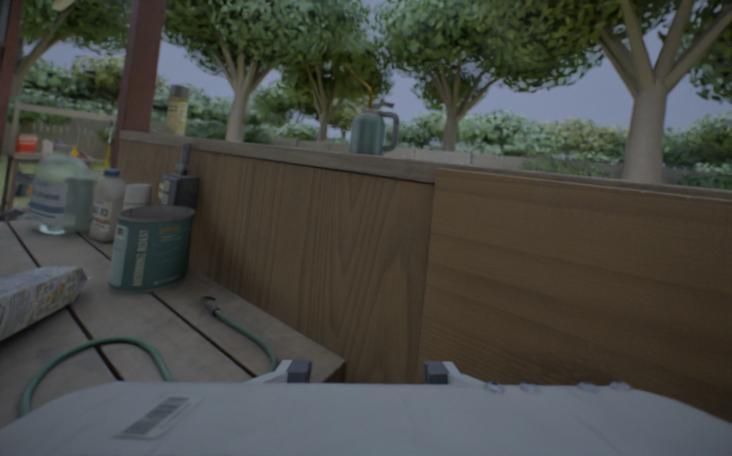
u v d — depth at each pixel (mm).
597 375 308
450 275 399
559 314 330
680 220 284
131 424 74
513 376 349
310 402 86
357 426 75
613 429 76
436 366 134
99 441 68
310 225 602
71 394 88
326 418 78
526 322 346
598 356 308
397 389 94
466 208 395
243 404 84
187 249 709
